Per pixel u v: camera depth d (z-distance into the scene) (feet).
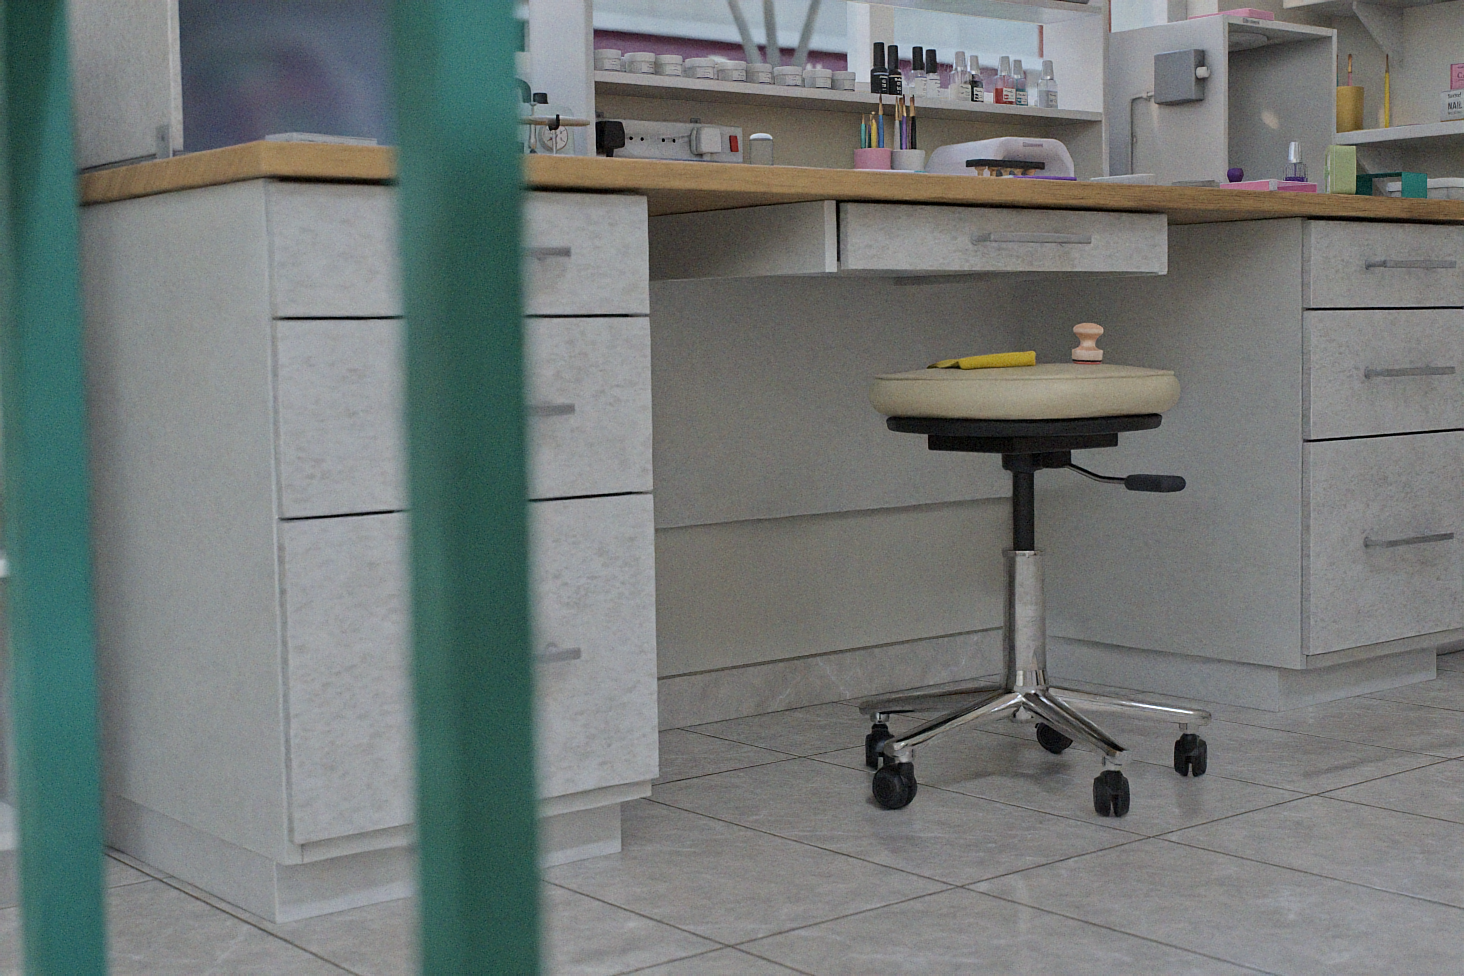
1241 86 11.473
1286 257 9.663
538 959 1.824
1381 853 7.226
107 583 7.436
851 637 10.485
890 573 10.638
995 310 10.882
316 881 6.662
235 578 6.589
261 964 6.166
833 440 10.196
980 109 10.265
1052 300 10.830
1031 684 8.315
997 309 10.891
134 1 7.020
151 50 6.934
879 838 7.570
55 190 2.646
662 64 9.077
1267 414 9.801
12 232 2.617
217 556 6.685
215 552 6.696
